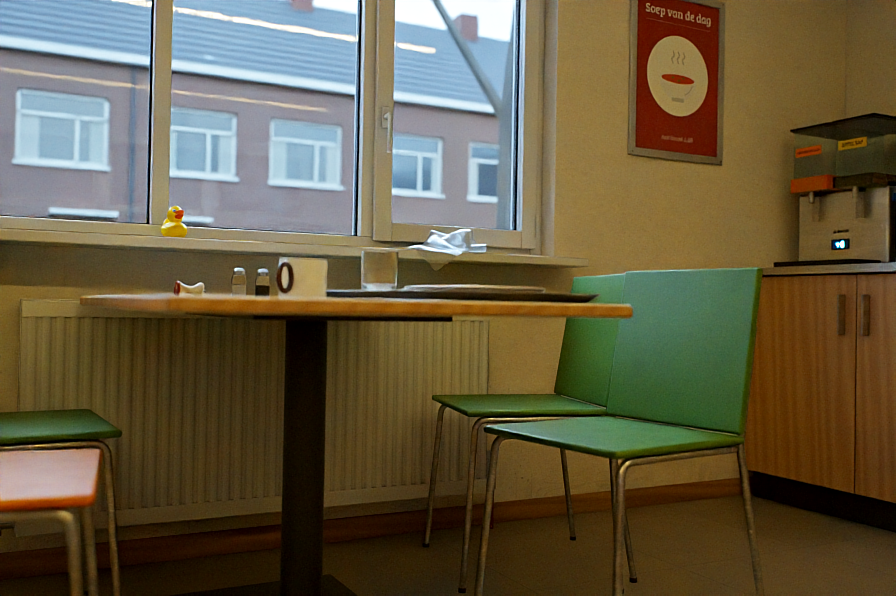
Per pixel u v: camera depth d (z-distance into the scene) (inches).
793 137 144.22
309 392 73.90
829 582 94.58
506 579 93.42
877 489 116.04
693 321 80.97
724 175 137.13
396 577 93.41
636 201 129.05
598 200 125.84
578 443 69.39
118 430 72.23
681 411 80.16
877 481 116.06
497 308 56.84
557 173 122.57
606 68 126.55
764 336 133.23
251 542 102.17
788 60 143.71
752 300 76.34
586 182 124.87
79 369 90.47
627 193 128.28
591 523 118.39
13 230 85.02
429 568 96.82
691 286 81.91
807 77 145.76
